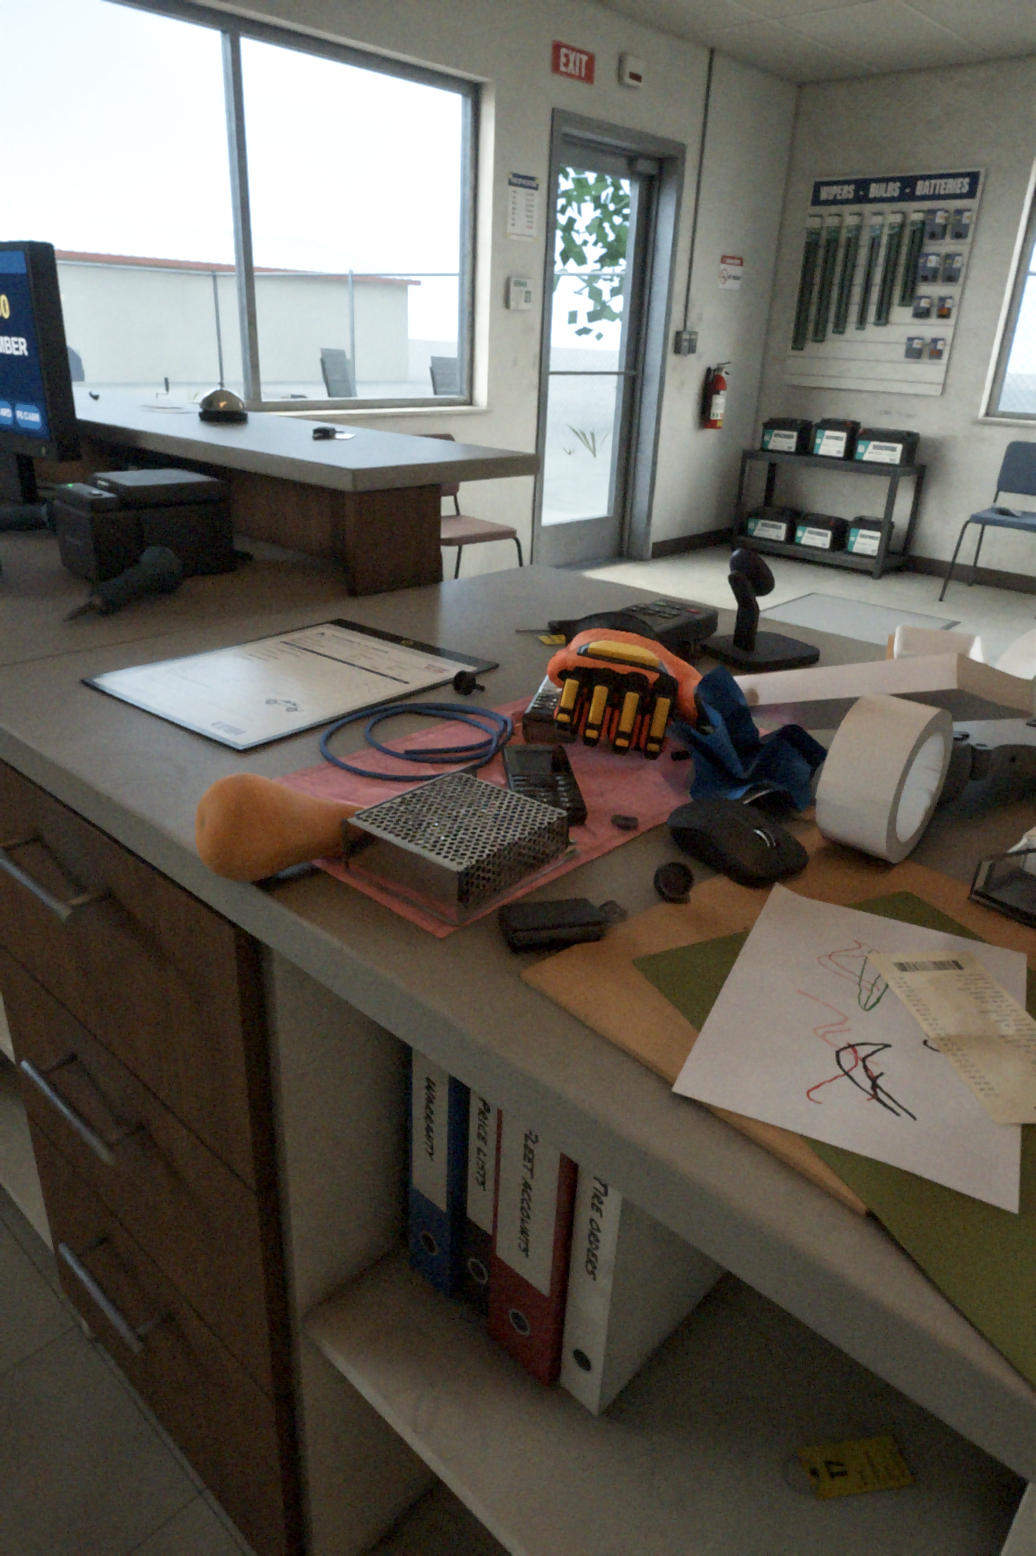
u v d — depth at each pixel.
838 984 0.547
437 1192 0.804
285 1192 0.763
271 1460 0.895
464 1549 1.028
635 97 4.848
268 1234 0.777
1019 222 5.210
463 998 0.530
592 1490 0.706
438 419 4.562
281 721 0.878
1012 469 5.405
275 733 0.851
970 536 5.797
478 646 1.118
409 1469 1.032
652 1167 0.439
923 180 5.443
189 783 0.760
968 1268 0.386
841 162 5.721
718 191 5.522
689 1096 0.462
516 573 1.461
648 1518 0.691
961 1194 0.417
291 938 0.606
